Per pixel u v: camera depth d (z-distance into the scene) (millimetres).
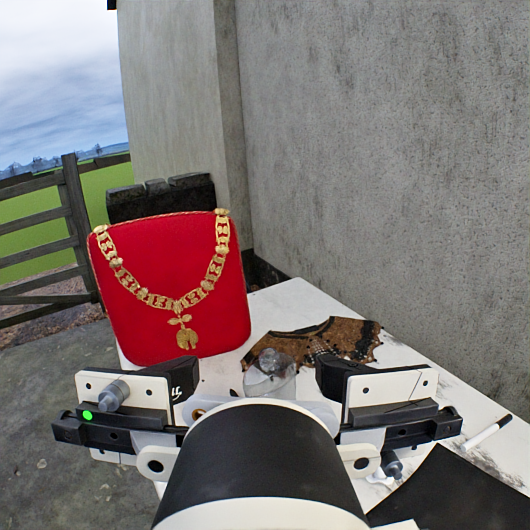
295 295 919
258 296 927
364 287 1428
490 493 319
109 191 2084
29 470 977
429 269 1073
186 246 571
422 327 1168
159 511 55
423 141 936
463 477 359
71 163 1772
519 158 665
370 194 1235
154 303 589
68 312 2268
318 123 1371
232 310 657
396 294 1257
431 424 111
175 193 2231
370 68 1008
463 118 778
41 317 2201
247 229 2344
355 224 1367
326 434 87
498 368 875
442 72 774
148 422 108
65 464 1051
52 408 1349
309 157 1510
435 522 306
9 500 805
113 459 116
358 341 698
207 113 2120
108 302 578
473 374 977
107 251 536
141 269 557
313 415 95
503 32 548
